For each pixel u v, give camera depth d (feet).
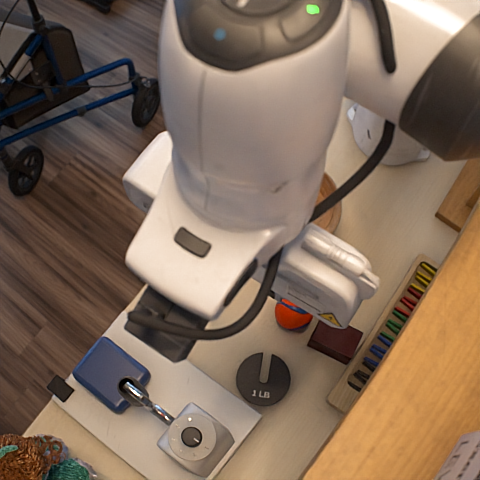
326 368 3.153
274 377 3.101
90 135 6.959
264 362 3.166
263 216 1.016
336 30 0.690
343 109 3.818
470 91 0.830
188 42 0.707
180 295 1.066
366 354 3.152
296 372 3.145
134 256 1.089
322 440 2.997
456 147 0.913
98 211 6.560
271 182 0.903
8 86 5.058
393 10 0.850
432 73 0.852
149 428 2.965
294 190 0.993
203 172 0.913
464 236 1.315
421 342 1.216
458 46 0.822
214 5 0.694
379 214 3.519
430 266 3.328
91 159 6.826
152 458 2.902
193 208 1.074
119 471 2.917
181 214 1.085
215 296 1.055
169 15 0.723
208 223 1.073
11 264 6.297
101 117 7.063
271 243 1.082
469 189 3.524
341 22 0.693
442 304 1.250
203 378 3.076
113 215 6.541
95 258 6.338
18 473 2.044
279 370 3.116
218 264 1.061
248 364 3.128
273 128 0.770
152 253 1.083
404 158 3.612
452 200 3.491
